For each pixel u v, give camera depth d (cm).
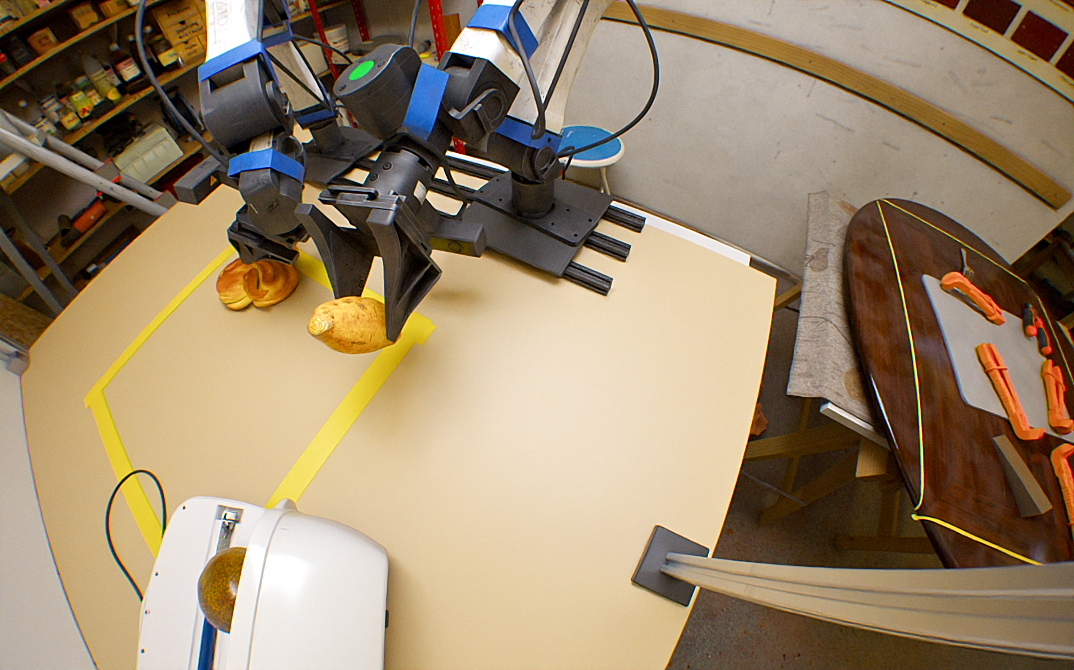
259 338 43.4
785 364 124.0
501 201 52.1
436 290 47.3
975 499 25.8
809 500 64.1
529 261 46.4
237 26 23.7
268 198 28.0
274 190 27.7
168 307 47.2
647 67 117.3
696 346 41.8
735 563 17.2
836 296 48.5
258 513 28.1
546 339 42.8
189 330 44.4
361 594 18.1
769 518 83.9
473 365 41.0
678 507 31.6
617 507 32.0
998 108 54.2
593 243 50.4
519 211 50.1
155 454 33.1
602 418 37.2
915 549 60.7
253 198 27.1
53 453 31.0
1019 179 59.3
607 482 33.4
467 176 62.4
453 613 26.6
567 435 36.3
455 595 27.6
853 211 62.0
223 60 23.2
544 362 41.1
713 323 43.7
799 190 117.6
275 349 42.4
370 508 31.9
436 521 31.4
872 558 81.3
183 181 28.6
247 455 34.2
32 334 72.4
